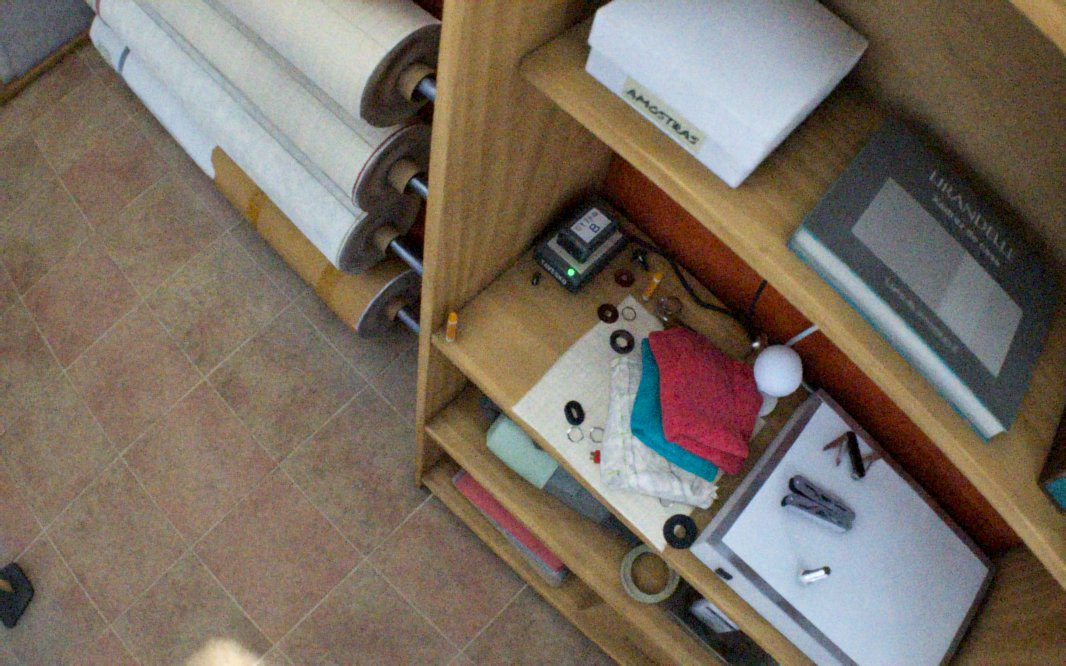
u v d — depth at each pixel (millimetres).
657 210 1048
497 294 1004
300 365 1810
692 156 585
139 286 1816
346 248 1371
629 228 1083
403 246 1415
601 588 1238
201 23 1215
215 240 1910
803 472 898
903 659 812
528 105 687
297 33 954
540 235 1035
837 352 963
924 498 910
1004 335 535
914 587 856
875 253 541
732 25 565
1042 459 529
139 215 1900
